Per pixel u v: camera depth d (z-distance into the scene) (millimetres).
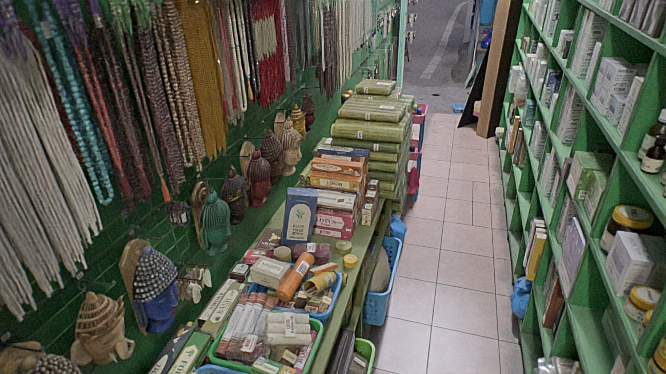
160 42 1067
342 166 1887
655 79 1078
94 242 1005
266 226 1945
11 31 623
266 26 1510
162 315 1139
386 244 2511
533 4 3236
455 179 3695
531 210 2298
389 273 2348
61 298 921
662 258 1056
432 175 3768
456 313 2373
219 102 1258
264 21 1479
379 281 2216
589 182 1451
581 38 1785
